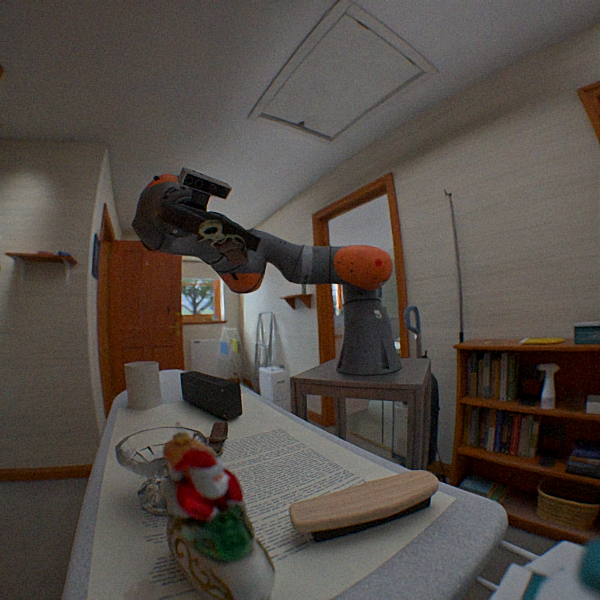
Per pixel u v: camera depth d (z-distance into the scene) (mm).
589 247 804
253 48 1012
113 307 2491
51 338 1284
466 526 169
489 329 1236
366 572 141
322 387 820
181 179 376
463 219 1352
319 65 1156
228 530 121
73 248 1404
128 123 1389
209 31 870
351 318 918
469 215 1319
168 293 2837
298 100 1435
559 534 612
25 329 1186
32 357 1195
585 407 697
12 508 749
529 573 75
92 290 1607
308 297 2626
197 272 4078
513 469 1003
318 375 883
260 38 955
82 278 1433
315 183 2567
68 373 1324
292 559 160
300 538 186
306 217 2704
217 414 496
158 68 1023
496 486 985
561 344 777
